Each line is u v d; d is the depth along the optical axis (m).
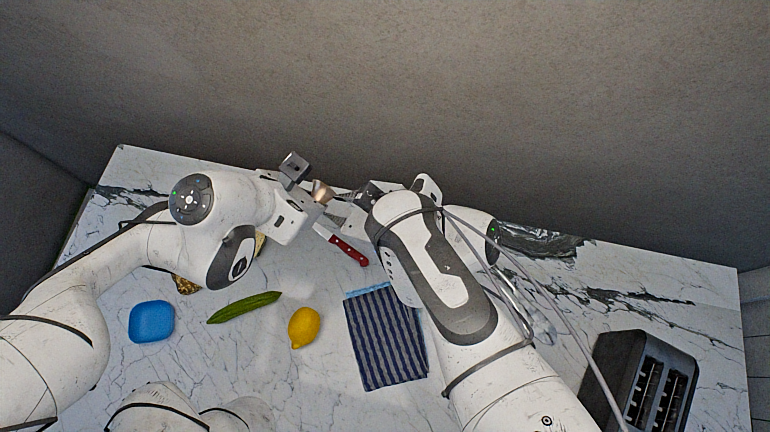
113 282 0.557
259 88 1.025
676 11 0.653
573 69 0.802
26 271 1.724
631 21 0.683
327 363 0.998
